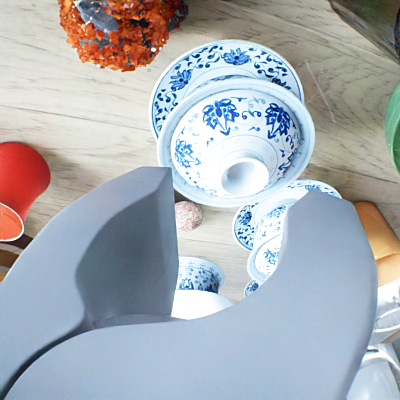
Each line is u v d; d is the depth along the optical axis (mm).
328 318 62
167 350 57
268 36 225
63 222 89
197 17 213
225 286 453
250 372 54
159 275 127
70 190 312
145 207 106
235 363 55
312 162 310
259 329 61
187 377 53
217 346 58
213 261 409
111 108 256
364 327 60
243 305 65
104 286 92
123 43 141
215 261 409
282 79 233
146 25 144
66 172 297
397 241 306
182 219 310
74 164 291
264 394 50
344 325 61
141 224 106
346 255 80
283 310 64
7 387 51
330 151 302
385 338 2877
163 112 245
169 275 139
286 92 183
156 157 293
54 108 251
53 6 198
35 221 338
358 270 74
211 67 227
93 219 90
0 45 211
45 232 85
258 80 177
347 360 54
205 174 203
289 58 238
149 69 236
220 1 207
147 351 57
